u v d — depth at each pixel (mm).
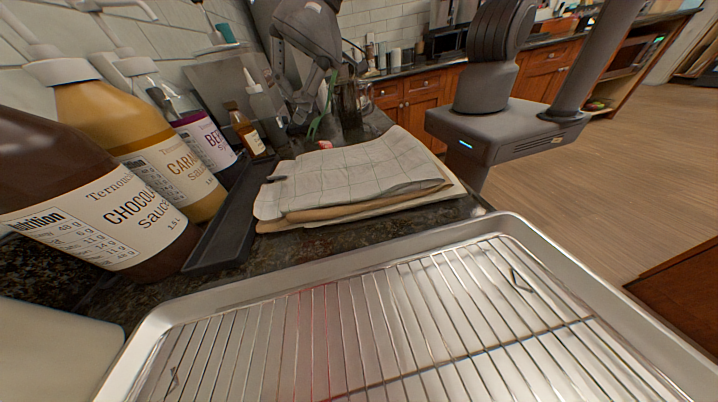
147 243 225
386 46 1749
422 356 153
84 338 170
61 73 203
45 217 167
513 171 1713
